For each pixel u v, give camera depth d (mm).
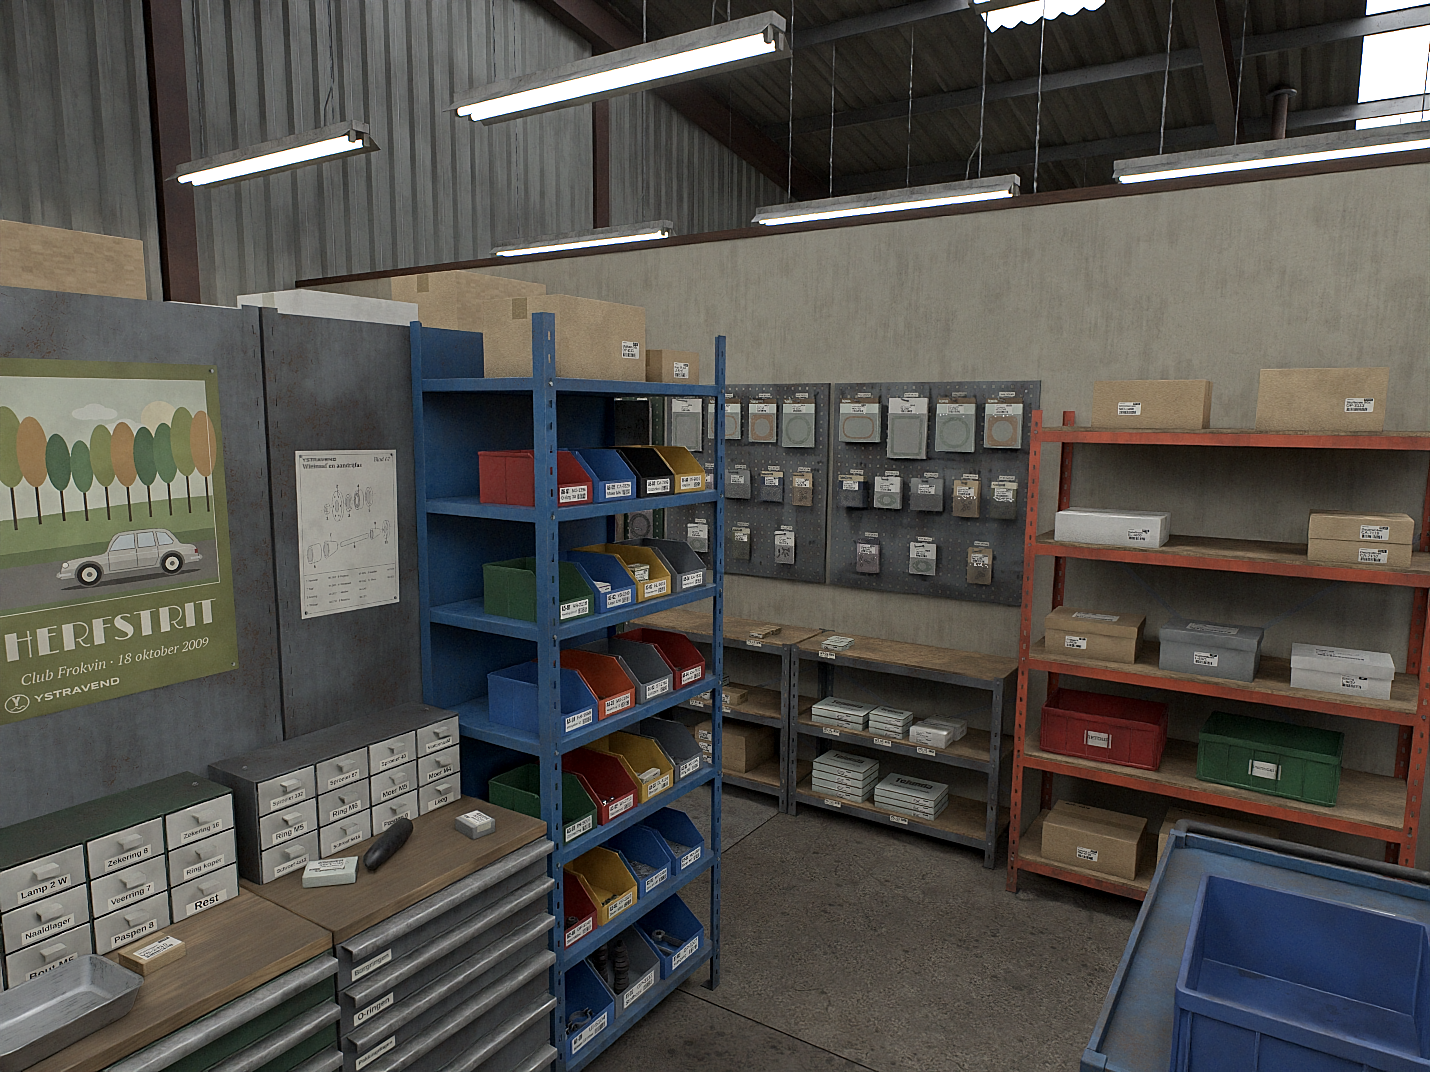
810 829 4069
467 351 2465
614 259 4863
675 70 3414
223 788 1843
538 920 2197
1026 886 3590
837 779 4107
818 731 4094
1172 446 3531
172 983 1580
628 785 2564
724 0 8608
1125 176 4453
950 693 4121
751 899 3480
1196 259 3420
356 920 1783
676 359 2553
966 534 3981
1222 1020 1187
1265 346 3332
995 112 10294
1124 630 3287
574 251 4992
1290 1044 1156
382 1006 1850
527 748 2253
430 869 1978
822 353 4277
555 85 3627
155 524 1851
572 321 2197
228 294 6002
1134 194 3506
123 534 1803
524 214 8091
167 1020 1493
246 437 1994
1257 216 3303
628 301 4844
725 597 4717
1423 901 1733
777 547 4473
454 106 3871
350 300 2289
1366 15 7870
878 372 4139
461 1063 2014
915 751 3853
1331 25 8021
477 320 2614
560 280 5078
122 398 1782
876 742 3945
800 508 4404
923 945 3186
